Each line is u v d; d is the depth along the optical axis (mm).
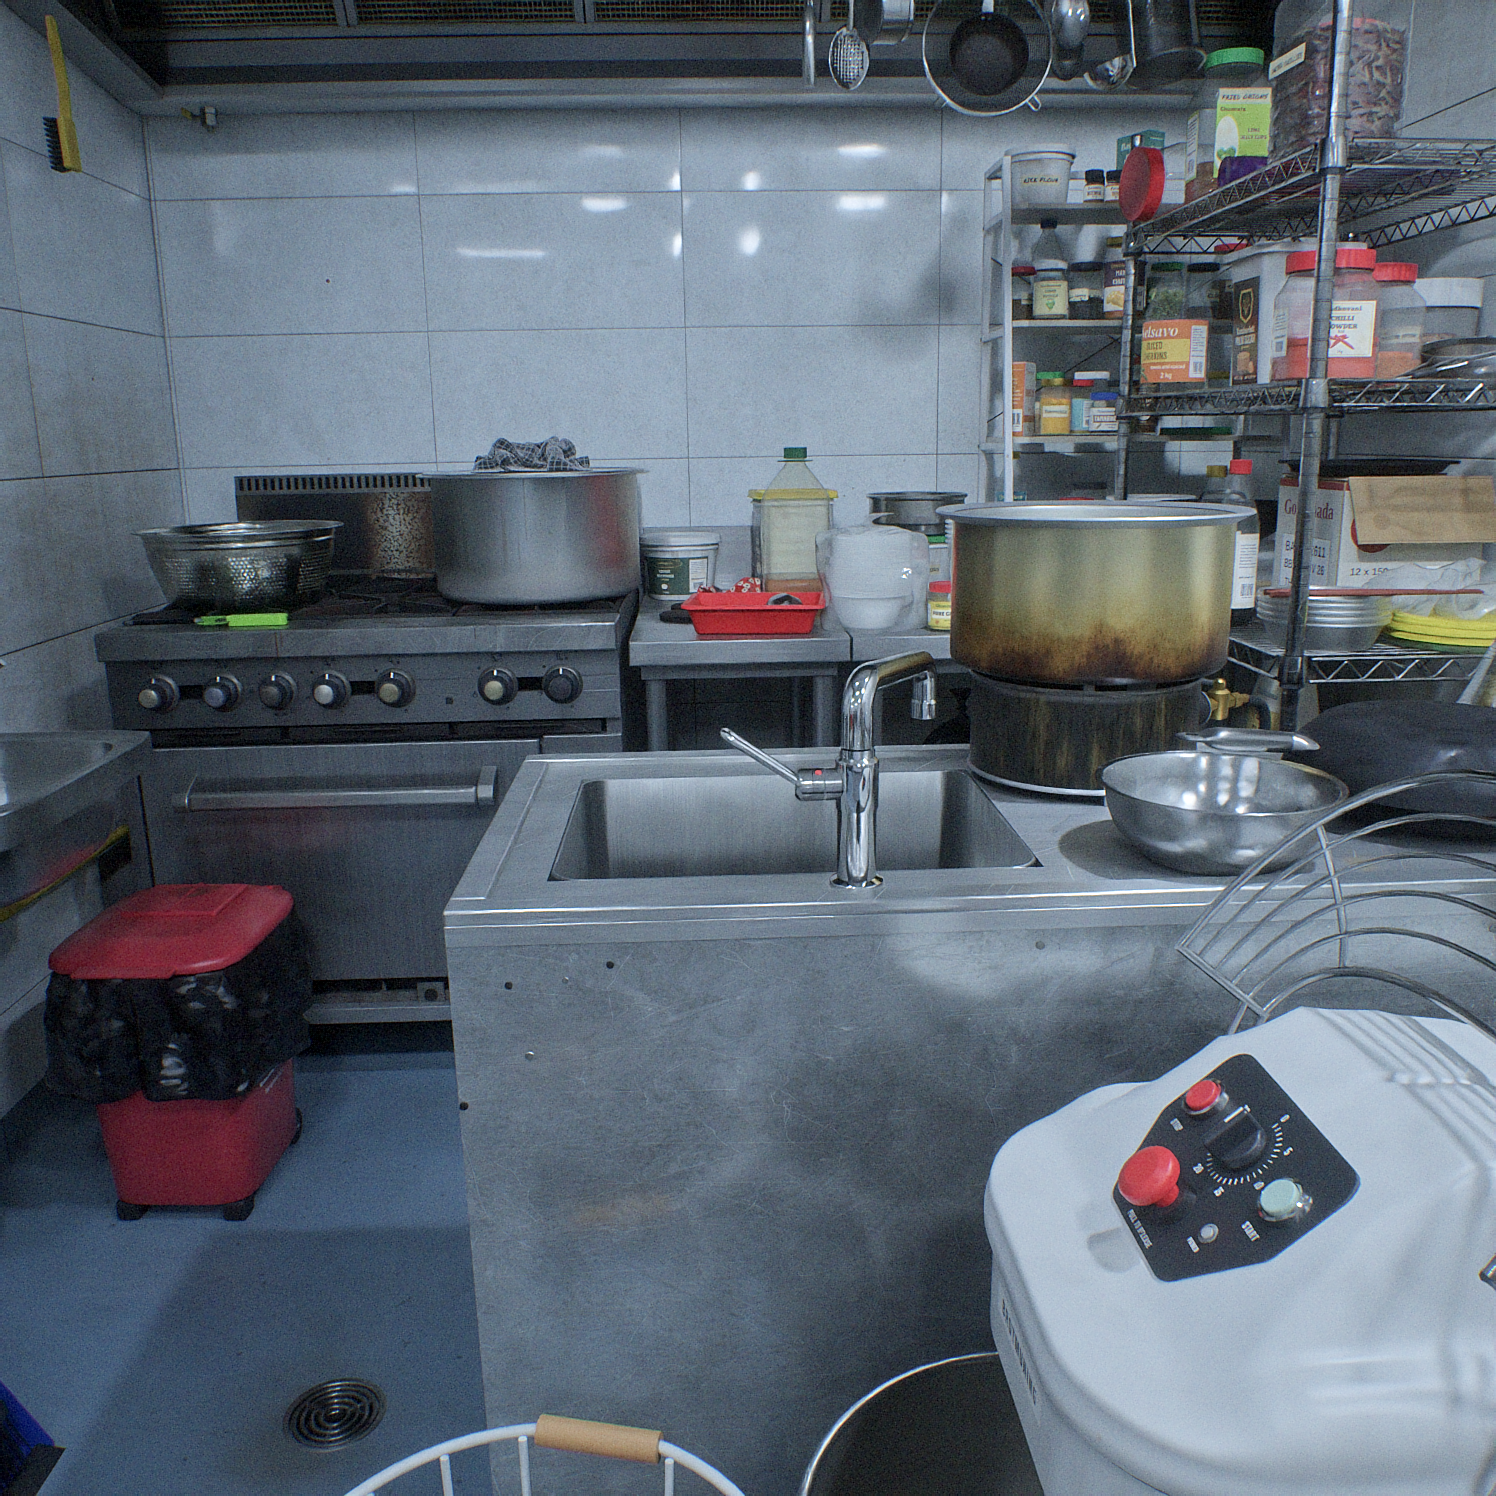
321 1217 2048
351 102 2742
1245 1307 676
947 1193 1069
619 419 3013
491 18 2647
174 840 2286
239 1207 2028
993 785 1355
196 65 2666
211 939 1929
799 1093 1040
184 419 2967
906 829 1432
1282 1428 614
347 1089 2458
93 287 2571
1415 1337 647
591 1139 1042
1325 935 1028
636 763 1465
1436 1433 610
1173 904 1019
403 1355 1733
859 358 3005
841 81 1893
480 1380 1685
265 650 2182
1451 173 1733
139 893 2125
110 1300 1846
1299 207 2110
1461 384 1730
